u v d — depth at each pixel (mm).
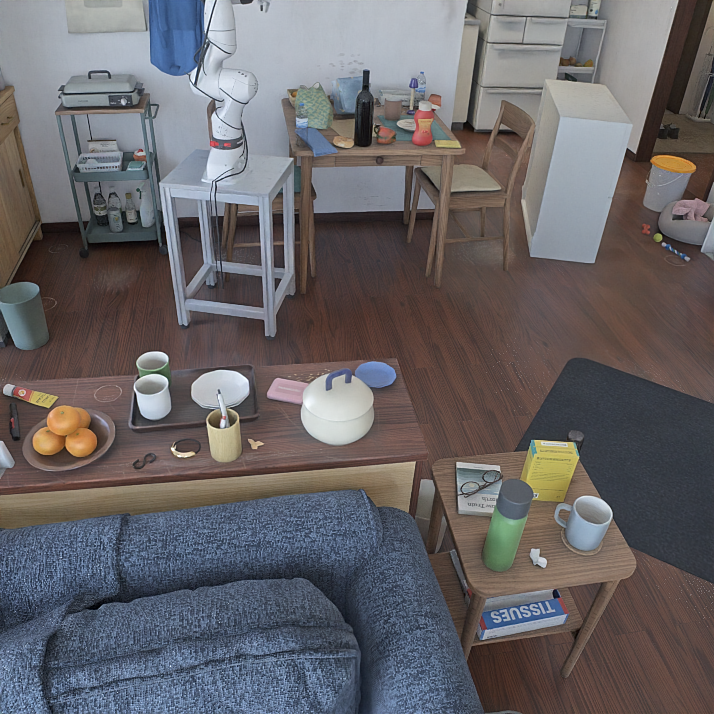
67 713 828
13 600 1007
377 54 3253
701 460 2323
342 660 922
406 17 3166
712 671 1684
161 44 3004
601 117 3110
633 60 4778
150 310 2957
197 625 912
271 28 3101
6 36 2925
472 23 4696
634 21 4719
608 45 5094
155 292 3082
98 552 1046
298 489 1333
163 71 3088
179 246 2630
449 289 3219
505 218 3209
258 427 1364
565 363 2769
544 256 3527
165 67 3074
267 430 1358
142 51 3068
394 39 3221
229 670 871
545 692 1630
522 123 3074
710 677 1670
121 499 1270
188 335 2814
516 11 4652
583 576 1334
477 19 4720
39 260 3285
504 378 2668
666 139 5388
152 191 3178
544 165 3499
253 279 3215
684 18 4262
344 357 2736
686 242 3761
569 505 1375
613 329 2998
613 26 4999
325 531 1127
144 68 3116
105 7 2881
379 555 1138
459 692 966
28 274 3170
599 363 2772
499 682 1648
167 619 923
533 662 1695
